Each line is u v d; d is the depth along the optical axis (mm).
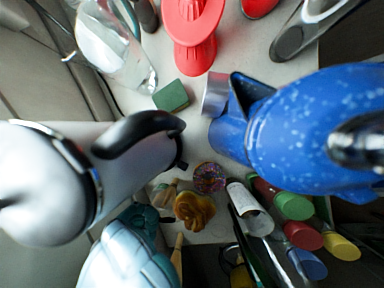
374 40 789
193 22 148
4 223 73
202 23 147
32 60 175
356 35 792
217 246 380
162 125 82
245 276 300
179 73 237
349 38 799
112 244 95
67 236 74
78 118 207
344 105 52
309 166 61
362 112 52
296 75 209
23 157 61
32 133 61
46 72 185
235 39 210
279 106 66
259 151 75
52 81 188
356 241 894
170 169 297
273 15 196
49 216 68
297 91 64
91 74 255
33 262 129
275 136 67
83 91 228
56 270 142
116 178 86
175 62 231
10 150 61
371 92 51
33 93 163
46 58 192
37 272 131
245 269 312
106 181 79
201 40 152
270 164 74
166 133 212
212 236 327
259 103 90
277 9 194
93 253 101
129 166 100
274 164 72
